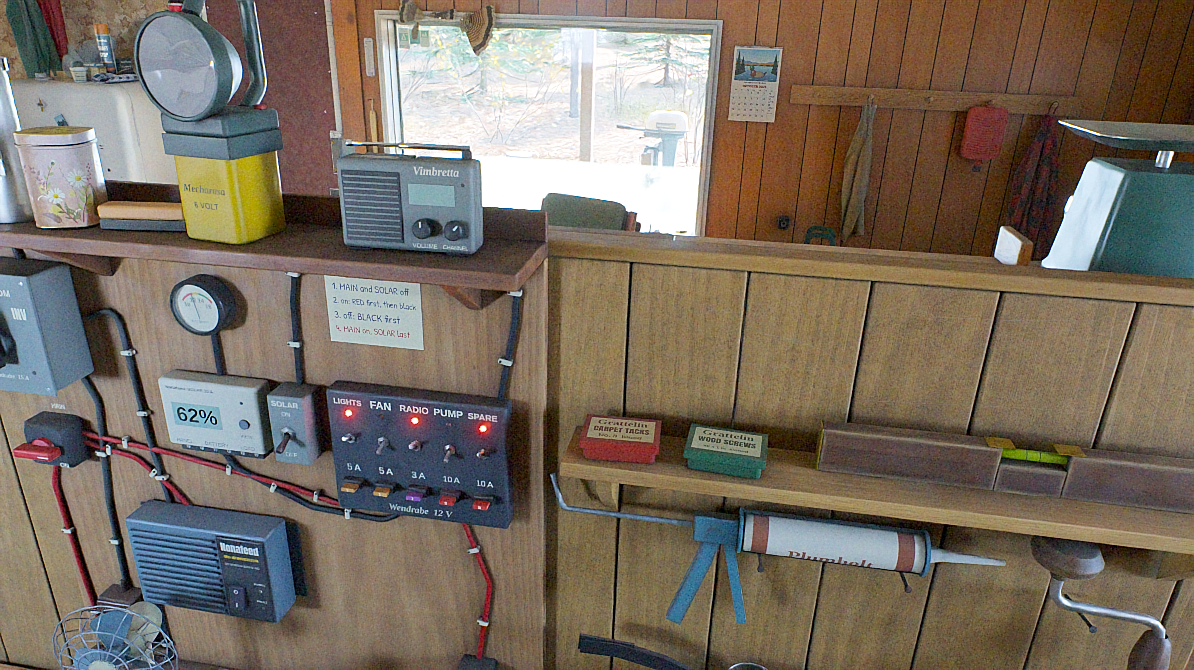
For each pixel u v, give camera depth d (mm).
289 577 1152
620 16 3981
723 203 4238
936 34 3756
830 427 897
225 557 1097
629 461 916
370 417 1001
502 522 1025
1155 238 881
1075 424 889
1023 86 3771
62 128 906
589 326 952
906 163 3995
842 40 3838
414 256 844
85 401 1116
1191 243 876
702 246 910
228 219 851
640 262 909
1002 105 3799
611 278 924
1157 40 3603
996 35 3712
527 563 1080
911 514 857
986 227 4040
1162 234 878
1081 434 892
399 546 1111
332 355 1012
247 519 1117
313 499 1095
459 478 1011
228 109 850
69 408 1126
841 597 1032
